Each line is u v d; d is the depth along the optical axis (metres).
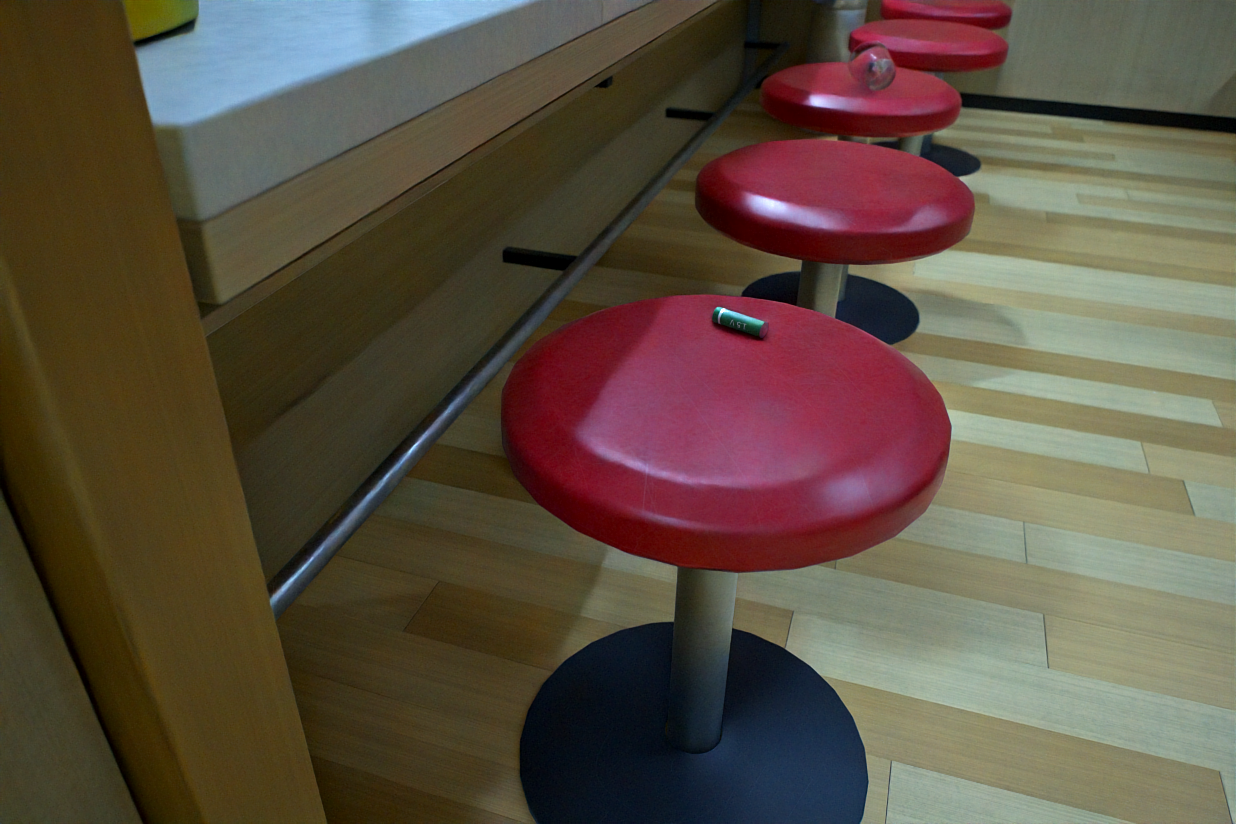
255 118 0.428
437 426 1.182
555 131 1.824
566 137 1.887
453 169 1.022
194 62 0.488
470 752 0.974
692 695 0.900
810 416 0.685
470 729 0.999
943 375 1.679
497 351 1.344
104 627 0.421
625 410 0.688
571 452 0.651
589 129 2.010
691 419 0.679
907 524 0.652
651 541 0.615
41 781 0.425
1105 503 1.357
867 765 0.966
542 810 0.906
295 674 1.060
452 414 1.214
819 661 1.089
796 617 1.150
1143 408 1.590
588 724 0.988
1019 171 2.741
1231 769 0.964
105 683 0.447
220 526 0.456
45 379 0.344
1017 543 1.277
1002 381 1.663
